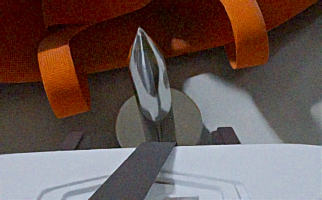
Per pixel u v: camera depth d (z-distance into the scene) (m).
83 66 0.476
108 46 0.488
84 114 0.474
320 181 0.113
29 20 0.507
